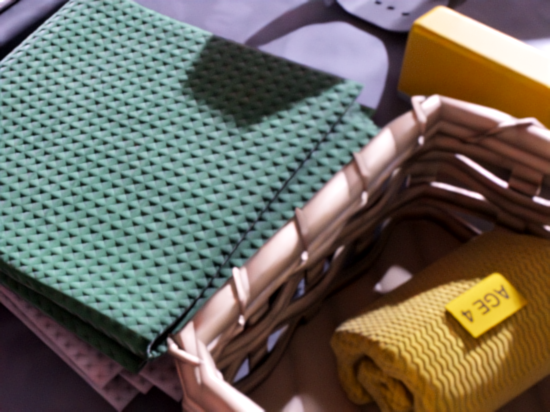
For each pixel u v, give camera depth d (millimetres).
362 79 426
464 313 284
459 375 277
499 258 297
